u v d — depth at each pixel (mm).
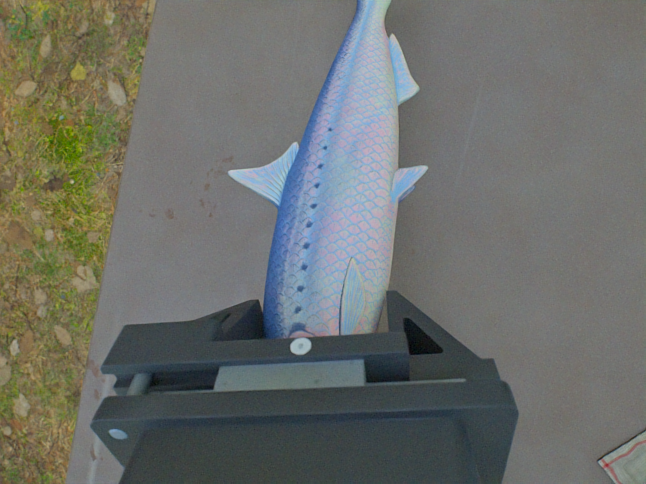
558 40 228
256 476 94
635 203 225
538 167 232
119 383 128
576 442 234
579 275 231
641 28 221
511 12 231
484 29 234
